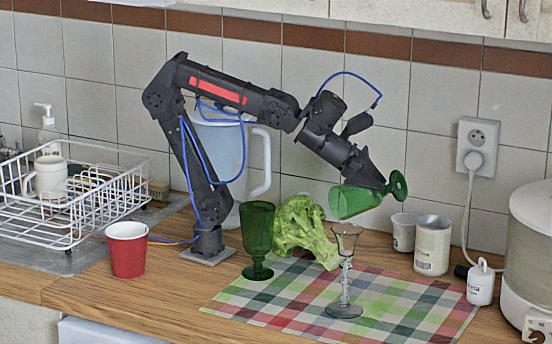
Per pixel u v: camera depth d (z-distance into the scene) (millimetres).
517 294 1913
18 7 2631
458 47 2151
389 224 2352
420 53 2192
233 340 1884
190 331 1919
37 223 2198
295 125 2051
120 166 2645
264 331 1916
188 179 2061
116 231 2140
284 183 2443
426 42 2178
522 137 2150
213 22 2392
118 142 2624
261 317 1965
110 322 2002
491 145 2149
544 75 2090
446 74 2181
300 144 2390
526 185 2006
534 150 2149
